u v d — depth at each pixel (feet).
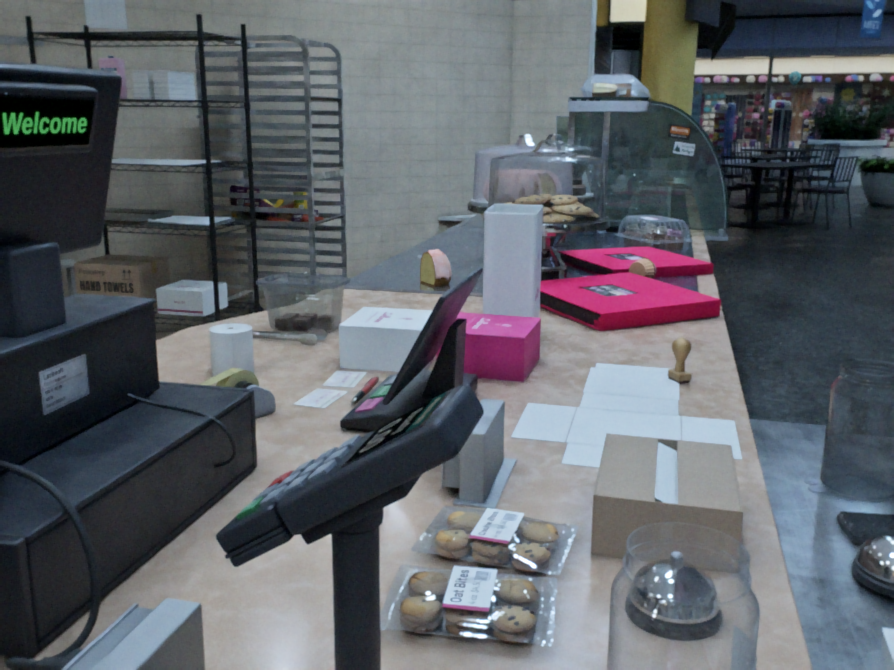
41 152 2.733
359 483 1.726
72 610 2.499
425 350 4.094
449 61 19.936
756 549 2.968
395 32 19.114
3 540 2.276
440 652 2.386
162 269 15.229
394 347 4.935
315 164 17.408
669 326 6.079
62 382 2.911
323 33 18.294
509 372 4.791
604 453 3.223
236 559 1.840
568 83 20.591
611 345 5.567
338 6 18.339
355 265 19.794
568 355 5.328
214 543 2.979
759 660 2.368
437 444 1.665
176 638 2.006
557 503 3.300
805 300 21.296
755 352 16.597
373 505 1.771
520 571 2.809
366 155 19.367
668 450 3.313
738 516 2.769
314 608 2.593
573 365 5.116
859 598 2.949
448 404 1.761
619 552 2.896
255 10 17.488
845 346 17.078
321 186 18.976
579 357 5.286
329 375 4.887
